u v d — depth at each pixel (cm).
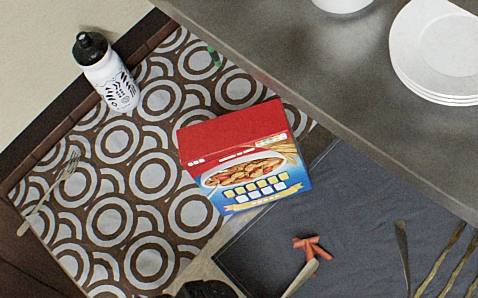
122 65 104.9
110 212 99.5
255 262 95.5
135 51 117.6
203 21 67.9
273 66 64.3
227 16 68.3
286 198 102.2
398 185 103.9
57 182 101.4
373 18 68.1
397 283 94.0
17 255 110.3
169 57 119.1
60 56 100.8
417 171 57.5
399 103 61.8
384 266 95.6
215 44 67.9
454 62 62.1
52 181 102.4
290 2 69.5
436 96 59.2
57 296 127.0
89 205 100.1
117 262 94.2
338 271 95.0
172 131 109.3
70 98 107.3
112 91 104.2
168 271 93.9
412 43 63.0
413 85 59.9
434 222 100.0
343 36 66.7
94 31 105.5
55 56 99.7
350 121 60.6
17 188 101.2
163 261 94.8
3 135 95.9
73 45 102.5
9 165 99.8
